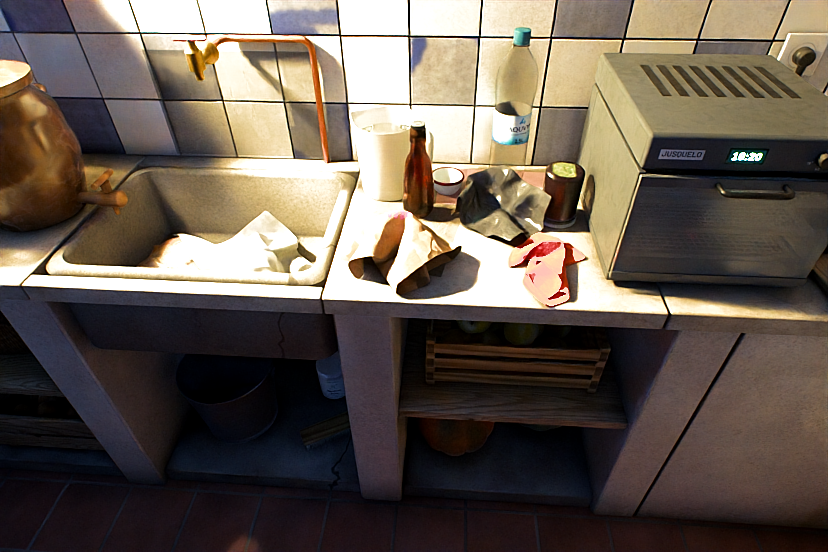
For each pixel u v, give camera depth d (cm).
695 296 93.4
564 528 144.4
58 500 151.9
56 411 153.0
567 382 124.7
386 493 147.5
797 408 110.0
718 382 106.4
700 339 97.9
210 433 161.6
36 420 145.0
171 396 155.4
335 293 94.9
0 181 99.4
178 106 126.5
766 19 104.8
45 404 152.1
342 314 96.3
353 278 98.0
